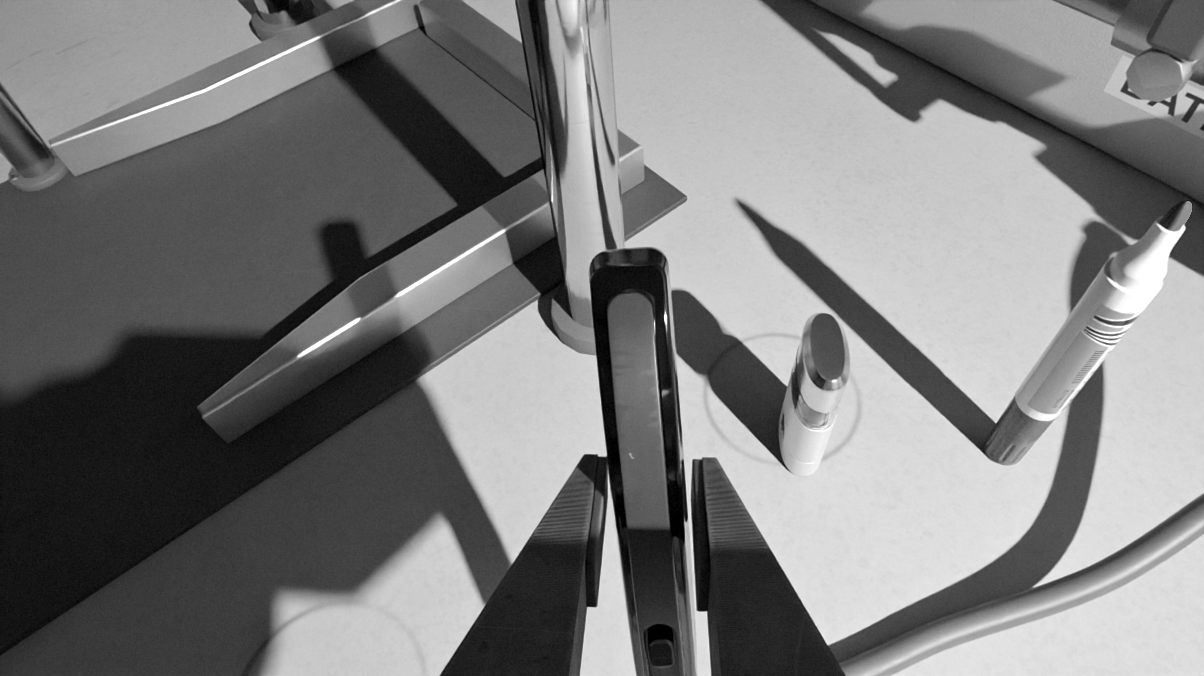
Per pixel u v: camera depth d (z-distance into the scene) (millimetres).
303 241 417
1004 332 357
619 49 510
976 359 349
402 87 494
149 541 318
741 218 411
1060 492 309
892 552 299
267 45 487
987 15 431
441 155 451
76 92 523
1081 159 421
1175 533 263
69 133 446
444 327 375
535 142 453
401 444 342
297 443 341
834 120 453
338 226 422
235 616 301
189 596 307
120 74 533
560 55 241
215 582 310
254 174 453
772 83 478
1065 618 280
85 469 340
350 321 348
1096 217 395
